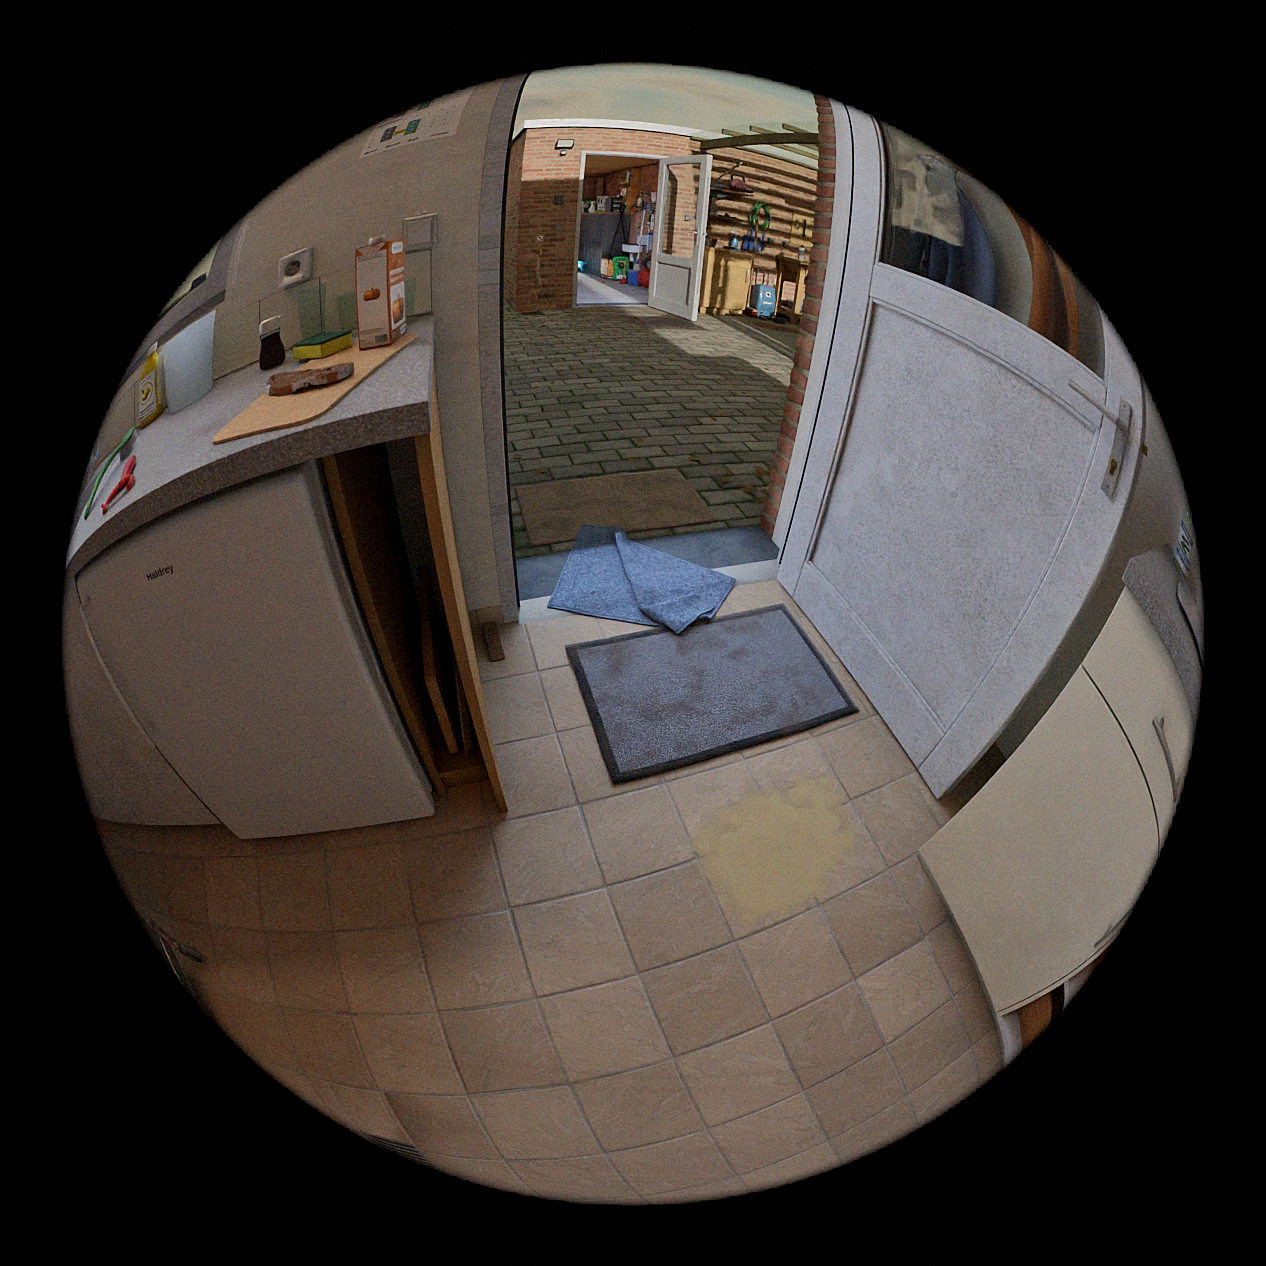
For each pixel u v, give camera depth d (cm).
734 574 176.5
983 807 78.8
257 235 52.4
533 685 138.9
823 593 152.1
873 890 101.2
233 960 70.5
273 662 65.0
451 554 79.6
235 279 57.0
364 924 88.4
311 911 87.4
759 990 85.8
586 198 775.1
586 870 104.3
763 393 321.5
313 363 64.1
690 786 120.5
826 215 110.5
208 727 67.3
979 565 96.0
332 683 71.8
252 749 74.4
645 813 115.0
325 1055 61.3
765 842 110.5
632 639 152.2
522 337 402.7
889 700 131.5
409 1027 73.4
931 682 116.9
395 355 63.2
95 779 59.8
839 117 70.2
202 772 73.2
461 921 93.0
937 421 96.6
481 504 125.4
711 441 254.3
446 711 101.1
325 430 45.7
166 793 74.5
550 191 402.2
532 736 127.6
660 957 91.2
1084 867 51.5
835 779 122.8
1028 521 80.2
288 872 92.7
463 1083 66.1
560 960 89.4
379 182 59.7
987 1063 56.1
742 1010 82.6
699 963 90.4
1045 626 79.4
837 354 118.5
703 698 138.6
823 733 132.9
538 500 202.3
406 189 64.3
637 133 360.0
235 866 89.4
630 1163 53.7
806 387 151.7
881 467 118.6
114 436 59.6
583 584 168.0
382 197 63.4
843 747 129.8
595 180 779.5
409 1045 70.2
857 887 102.1
